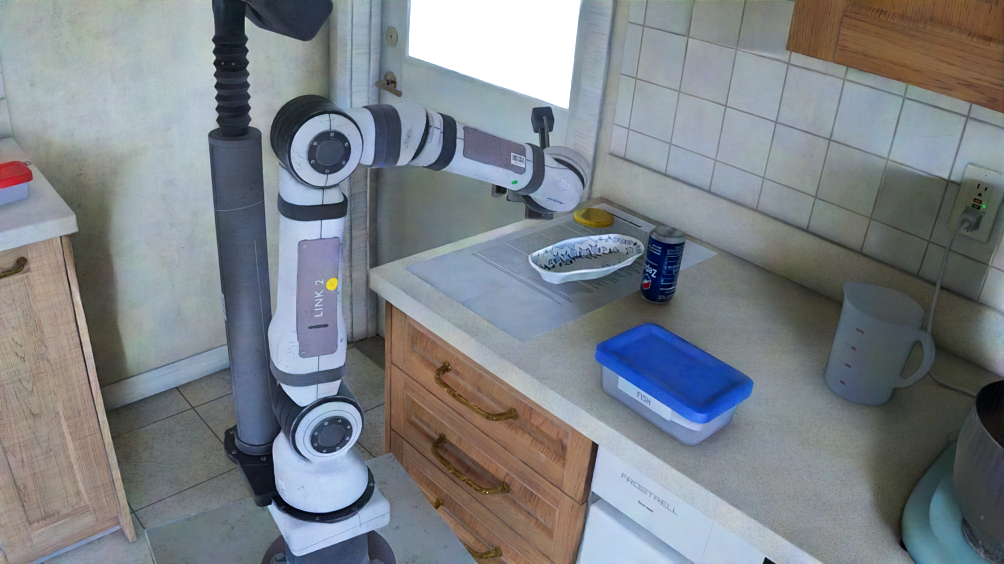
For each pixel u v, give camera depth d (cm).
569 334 120.5
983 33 82.2
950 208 119.0
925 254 124.1
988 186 113.0
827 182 134.0
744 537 88.9
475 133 76.8
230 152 73.3
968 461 75.3
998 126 110.0
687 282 139.2
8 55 174.6
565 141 191.7
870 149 126.6
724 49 141.7
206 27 209.0
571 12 181.3
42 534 167.3
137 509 197.1
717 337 123.0
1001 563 76.3
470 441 131.8
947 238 120.6
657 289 129.5
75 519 172.6
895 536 85.4
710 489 91.4
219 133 74.6
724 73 143.2
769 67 136.1
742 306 132.8
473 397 128.6
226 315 82.0
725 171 148.9
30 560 174.2
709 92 146.7
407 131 71.4
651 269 128.7
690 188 154.4
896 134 122.5
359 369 264.5
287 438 79.9
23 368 150.9
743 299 135.1
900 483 93.9
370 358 270.3
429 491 147.1
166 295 232.9
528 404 117.7
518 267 139.0
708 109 147.9
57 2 178.1
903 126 121.3
